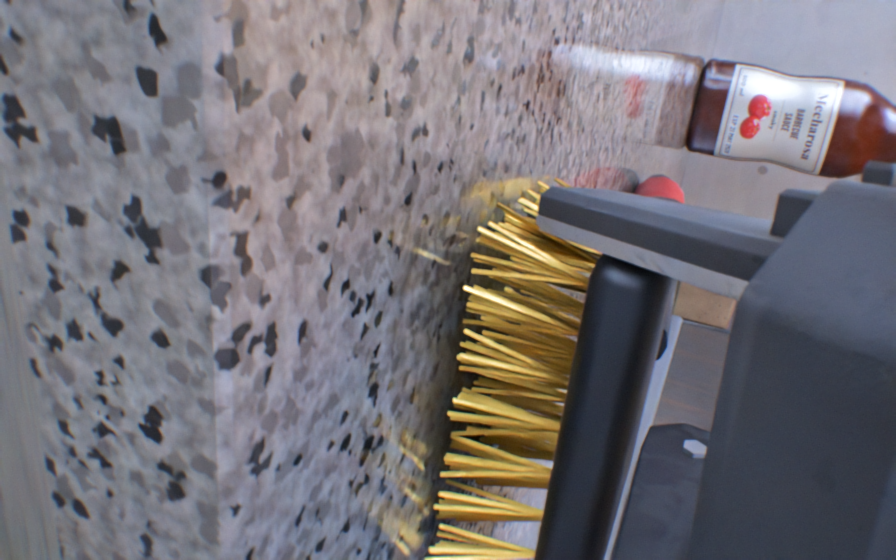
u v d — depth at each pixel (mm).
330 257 89
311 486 100
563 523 144
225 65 63
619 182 311
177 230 70
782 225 105
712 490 92
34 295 81
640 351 129
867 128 575
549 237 149
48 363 84
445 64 107
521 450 198
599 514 141
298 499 97
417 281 118
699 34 501
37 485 150
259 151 71
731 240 103
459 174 124
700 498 93
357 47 83
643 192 335
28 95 71
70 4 65
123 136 68
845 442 77
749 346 87
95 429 85
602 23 201
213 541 84
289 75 72
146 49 64
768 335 85
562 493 142
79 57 67
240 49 64
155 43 63
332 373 97
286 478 92
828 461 79
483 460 153
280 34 69
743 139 609
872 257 82
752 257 99
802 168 606
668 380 582
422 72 101
